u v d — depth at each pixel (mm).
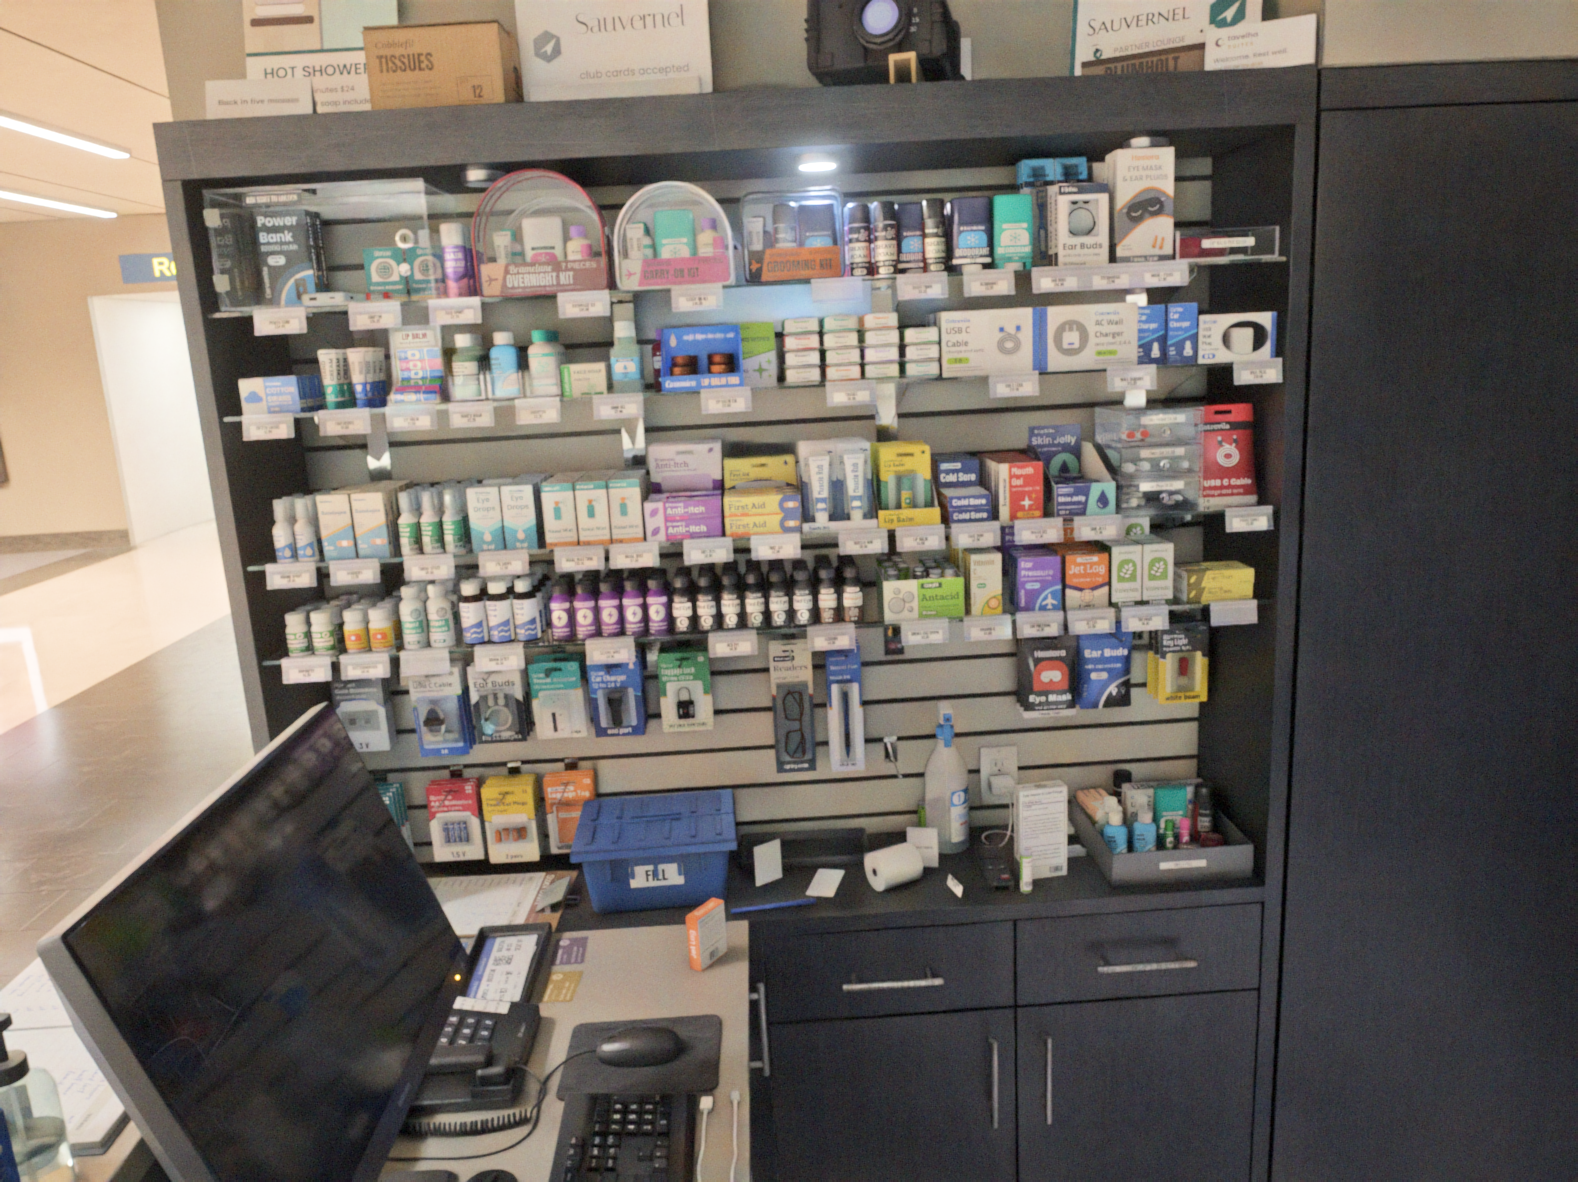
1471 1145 2069
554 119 1626
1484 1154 2074
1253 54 1669
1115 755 2205
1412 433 1776
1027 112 1650
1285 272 1730
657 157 1674
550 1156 1366
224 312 1738
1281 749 1883
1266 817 1916
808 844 2174
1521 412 1775
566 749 2158
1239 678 1993
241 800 1075
